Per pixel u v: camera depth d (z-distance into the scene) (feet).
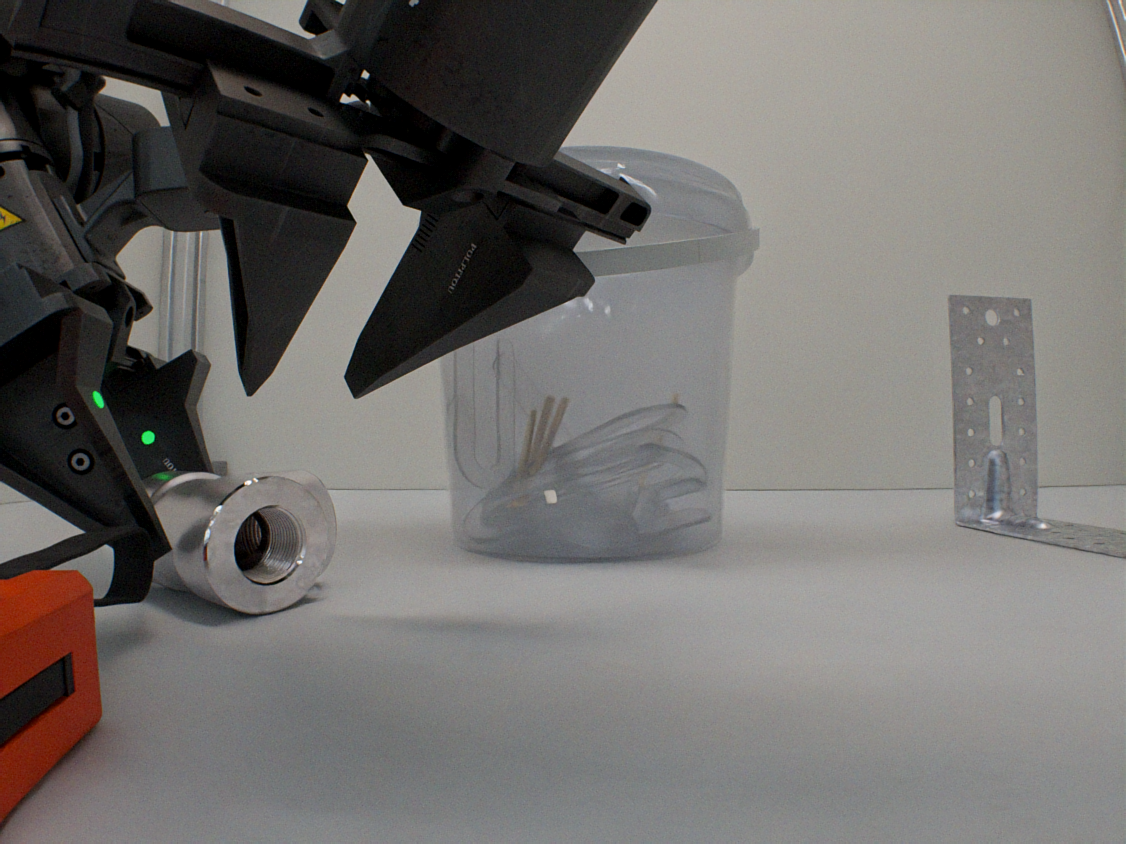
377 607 0.692
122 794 0.290
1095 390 2.074
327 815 0.291
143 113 0.878
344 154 0.367
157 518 0.621
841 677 0.467
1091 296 2.081
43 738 0.292
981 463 1.249
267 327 0.460
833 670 0.483
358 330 2.464
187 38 0.332
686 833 0.279
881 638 0.556
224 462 2.506
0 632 0.266
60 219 0.660
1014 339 1.262
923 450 2.160
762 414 2.241
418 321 0.590
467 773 0.337
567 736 0.383
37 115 0.682
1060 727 0.351
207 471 0.854
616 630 0.603
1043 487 2.075
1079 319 2.087
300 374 2.495
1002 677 0.442
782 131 2.252
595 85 0.425
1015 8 2.130
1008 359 1.259
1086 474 2.072
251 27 0.340
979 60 2.151
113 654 0.504
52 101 0.709
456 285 0.566
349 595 0.747
